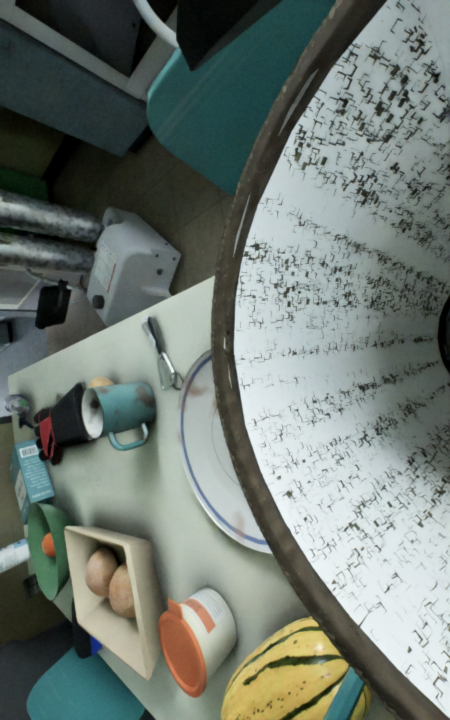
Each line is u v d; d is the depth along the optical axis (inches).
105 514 27.44
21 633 101.59
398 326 8.36
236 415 5.16
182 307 18.58
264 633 15.60
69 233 61.76
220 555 17.51
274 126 4.26
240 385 5.48
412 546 5.23
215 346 5.28
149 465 22.06
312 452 5.85
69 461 32.70
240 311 5.46
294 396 6.10
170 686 21.80
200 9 3.33
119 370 24.27
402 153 5.32
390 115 4.73
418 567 4.95
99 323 92.39
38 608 105.82
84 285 98.04
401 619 4.32
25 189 103.41
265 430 5.54
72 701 32.82
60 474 34.82
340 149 4.92
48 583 32.65
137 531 23.75
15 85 51.41
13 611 101.06
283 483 5.27
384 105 4.58
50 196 110.81
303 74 3.93
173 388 19.63
